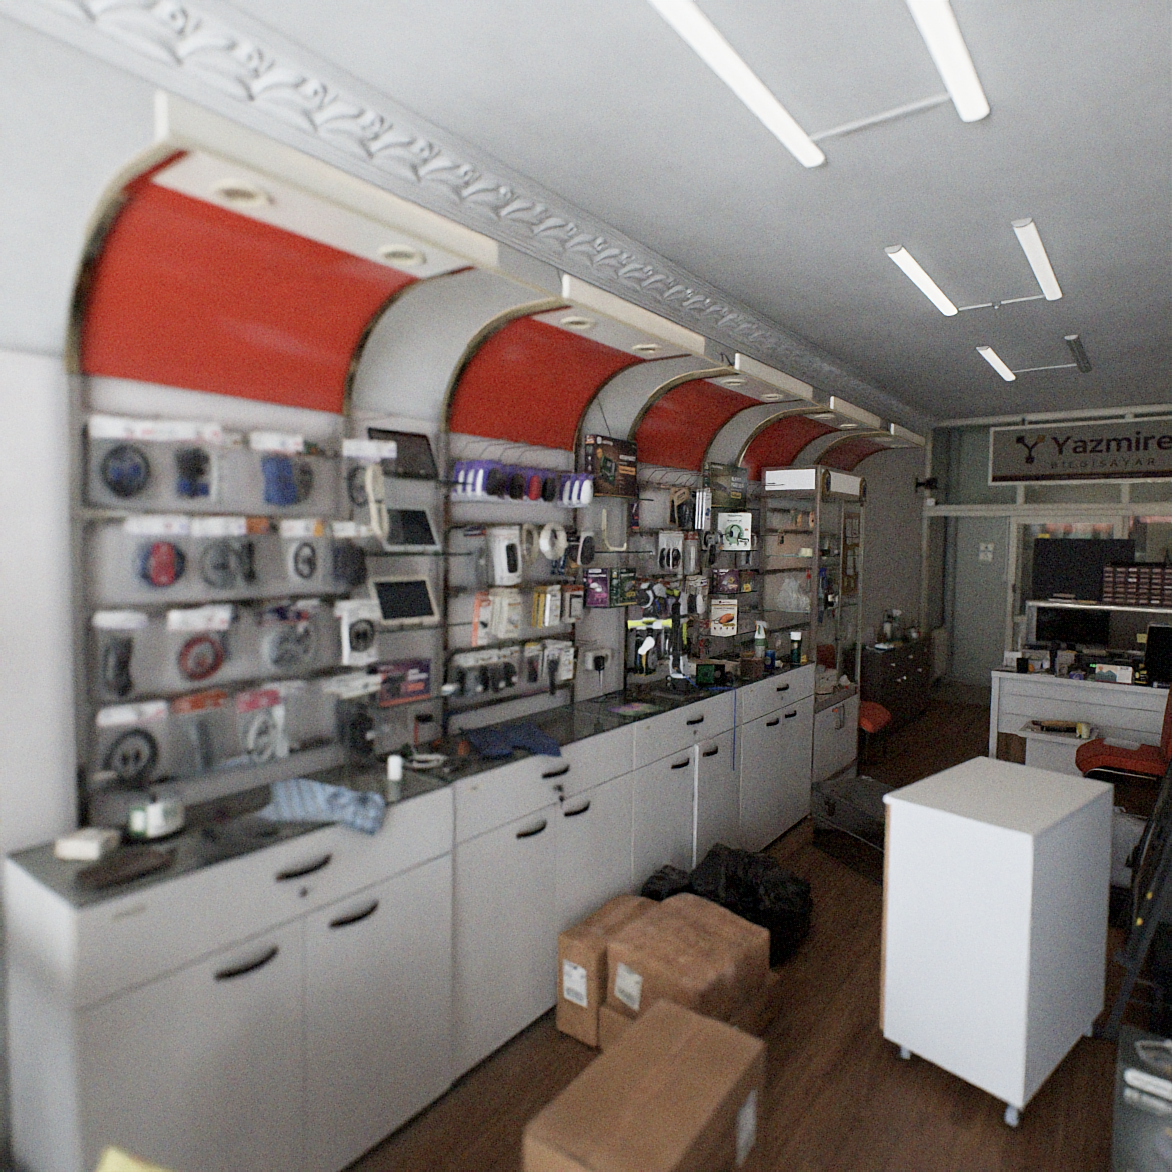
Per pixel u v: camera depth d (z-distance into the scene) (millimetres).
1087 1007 2584
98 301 1810
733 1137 1837
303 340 2228
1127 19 1932
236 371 2123
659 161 2696
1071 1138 2218
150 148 1502
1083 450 7461
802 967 3085
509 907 2532
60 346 1823
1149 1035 2145
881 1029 2701
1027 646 7280
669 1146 1640
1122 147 2554
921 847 2430
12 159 1732
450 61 2145
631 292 3690
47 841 1829
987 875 2278
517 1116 2271
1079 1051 2600
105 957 1538
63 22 1783
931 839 2405
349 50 2102
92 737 1897
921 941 2438
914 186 2856
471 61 2143
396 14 1954
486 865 2435
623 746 3038
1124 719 5430
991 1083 2284
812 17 1942
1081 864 2477
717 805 3693
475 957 2413
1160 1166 1981
